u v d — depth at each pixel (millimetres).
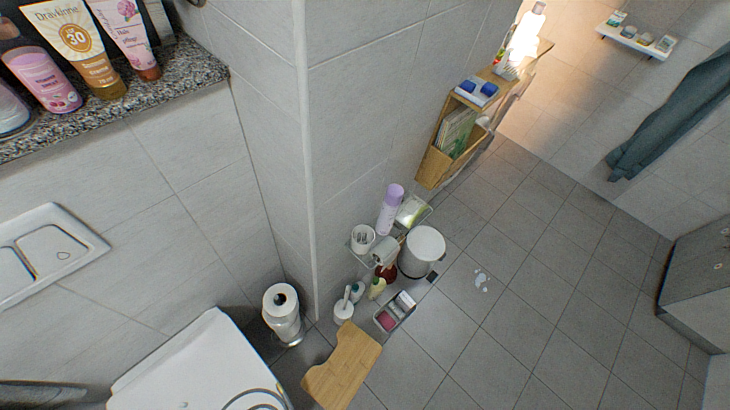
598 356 1532
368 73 480
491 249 1819
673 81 1601
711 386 1487
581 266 1828
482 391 1378
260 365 938
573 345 1549
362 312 1514
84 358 749
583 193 2187
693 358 1586
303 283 1164
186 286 872
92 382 835
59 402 741
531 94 2135
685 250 1785
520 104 2227
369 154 678
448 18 554
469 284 1672
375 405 1298
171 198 632
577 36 1777
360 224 925
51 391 704
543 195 2127
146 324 847
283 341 1376
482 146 2011
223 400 875
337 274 1165
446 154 999
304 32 341
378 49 460
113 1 397
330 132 508
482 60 830
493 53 860
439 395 1348
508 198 2071
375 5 396
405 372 1384
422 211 1044
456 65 720
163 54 518
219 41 492
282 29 355
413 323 1514
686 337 1639
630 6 1559
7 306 509
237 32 434
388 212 876
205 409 859
